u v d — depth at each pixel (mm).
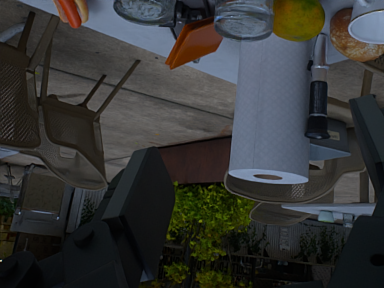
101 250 106
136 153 149
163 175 152
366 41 612
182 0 680
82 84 3595
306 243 11499
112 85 3533
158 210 141
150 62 2995
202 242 4440
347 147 2140
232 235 10581
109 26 821
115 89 2845
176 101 3729
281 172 680
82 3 696
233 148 727
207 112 3922
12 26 2553
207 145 4779
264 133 694
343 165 2313
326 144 2089
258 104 714
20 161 8137
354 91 3061
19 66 1949
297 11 602
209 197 4550
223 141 4600
